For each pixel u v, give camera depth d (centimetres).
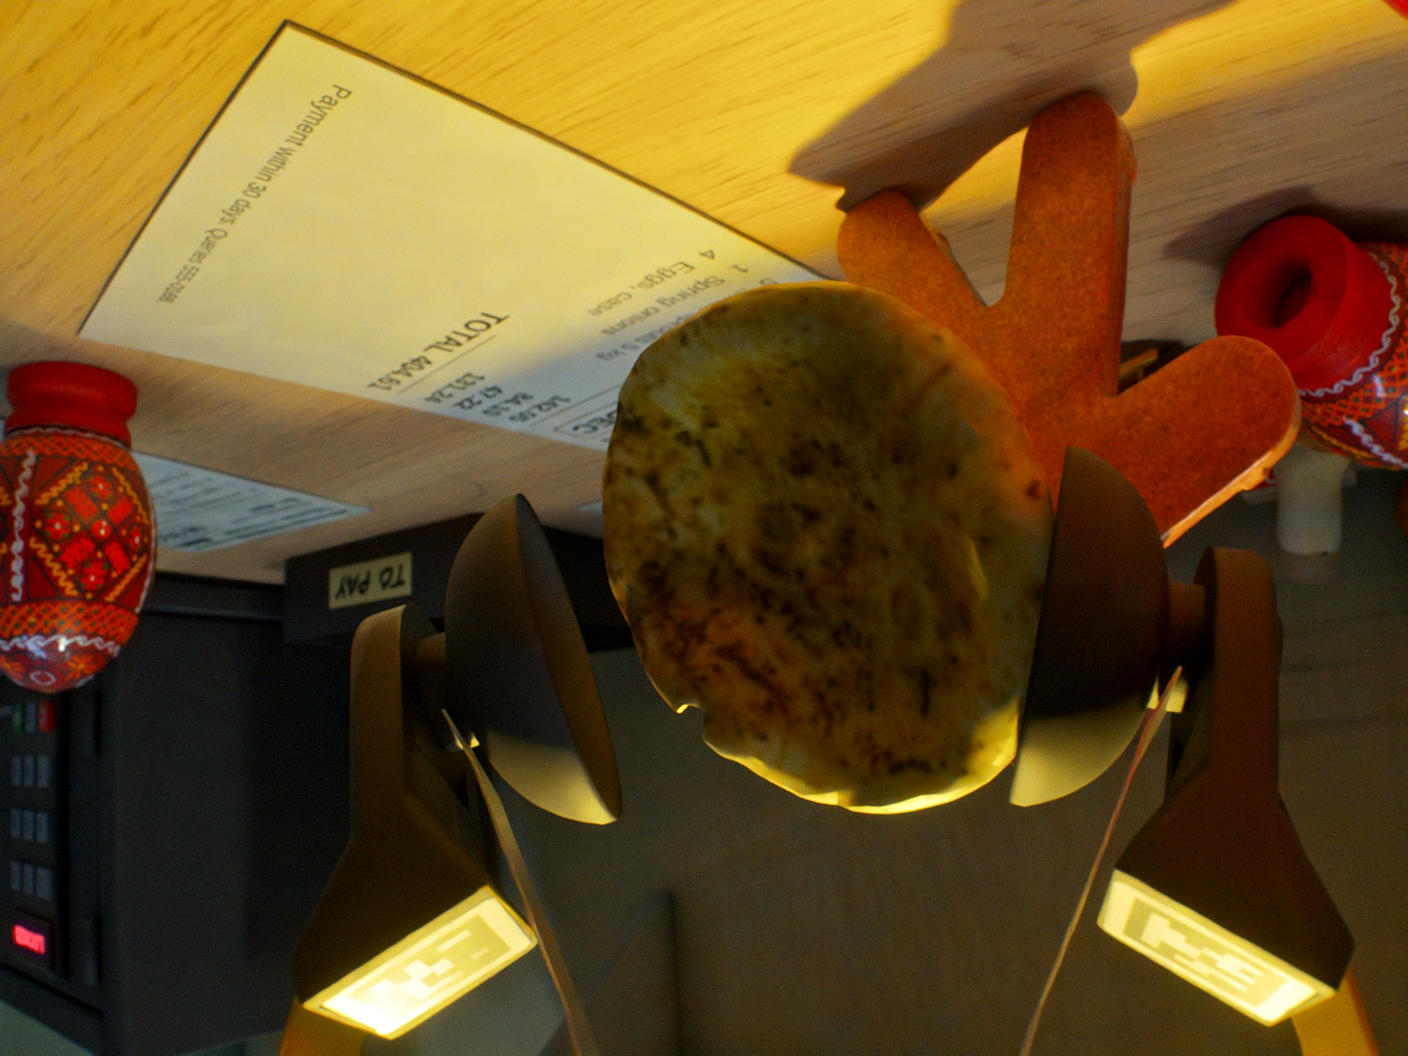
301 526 46.6
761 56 15.6
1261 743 7.5
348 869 8.2
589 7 14.2
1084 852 54.4
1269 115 17.1
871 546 10.8
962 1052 56.8
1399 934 43.8
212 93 15.1
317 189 18.3
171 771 58.1
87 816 57.3
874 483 10.5
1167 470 15.0
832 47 15.4
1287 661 49.3
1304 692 48.5
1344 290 19.0
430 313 24.5
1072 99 16.7
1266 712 7.7
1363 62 15.3
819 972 63.3
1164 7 14.2
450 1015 83.4
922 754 10.7
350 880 8.1
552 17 14.3
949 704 10.4
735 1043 66.2
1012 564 9.0
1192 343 29.3
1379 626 46.6
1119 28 14.8
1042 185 17.1
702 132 17.8
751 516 12.0
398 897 7.9
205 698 61.1
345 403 30.9
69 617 23.9
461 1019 82.5
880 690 11.2
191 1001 56.0
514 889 80.5
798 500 11.4
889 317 9.6
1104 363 16.2
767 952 65.8
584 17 14.4
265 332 24.6
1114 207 16.1
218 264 20.8
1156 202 20.7
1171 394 15.1
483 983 81.4
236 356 25.9
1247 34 14.8
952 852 59.2
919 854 60.5
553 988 76.7
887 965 60.6
